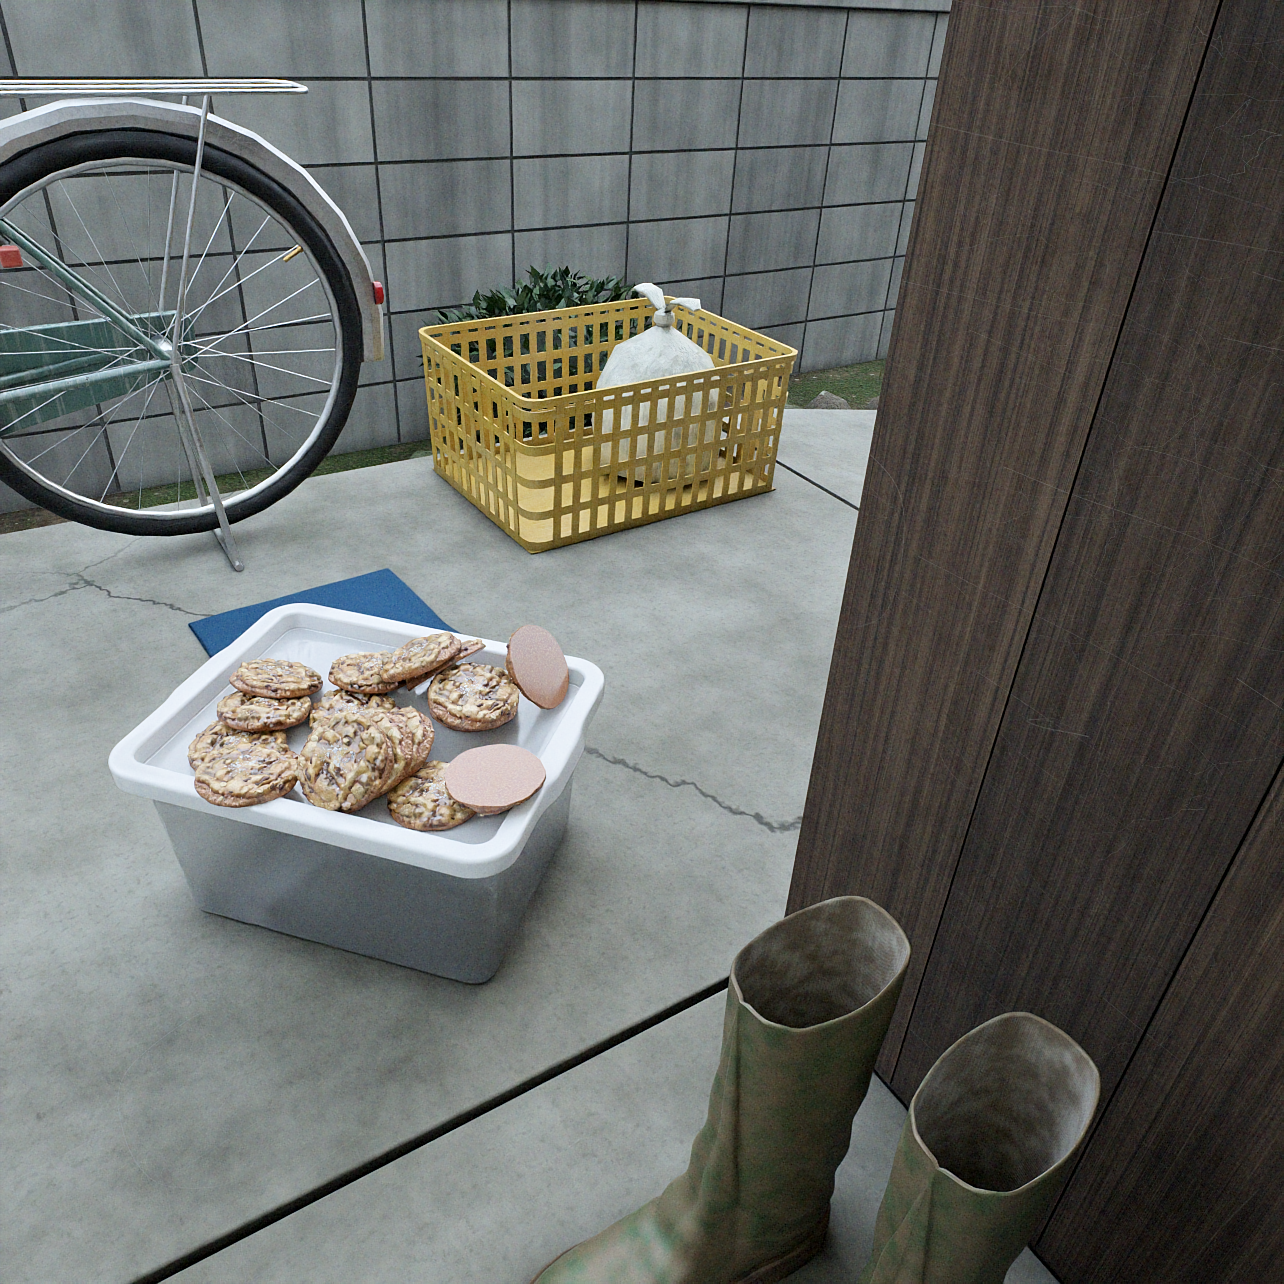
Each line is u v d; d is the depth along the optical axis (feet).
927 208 2.309
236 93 4.914
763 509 6.926
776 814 4.411
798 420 8.789
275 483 6.175
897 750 2.876
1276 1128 2.153
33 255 4.867
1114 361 2.020
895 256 12.807
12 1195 2.923
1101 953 2.436
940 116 2.217
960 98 2.163
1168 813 2.180
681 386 6.220
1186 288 1.864
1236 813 2.046
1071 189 2.004
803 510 6.944
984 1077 2.256
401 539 6.316
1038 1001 2.656
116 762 3.357
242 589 5.734
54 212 7.899
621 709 4.981
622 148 10.140
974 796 2.663
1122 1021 2.434
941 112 2.212
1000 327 2.225
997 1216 1.921
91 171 7.898
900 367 2.500
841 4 10.607
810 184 11.560
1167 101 1.808
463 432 6.520
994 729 2.543
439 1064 3.336
